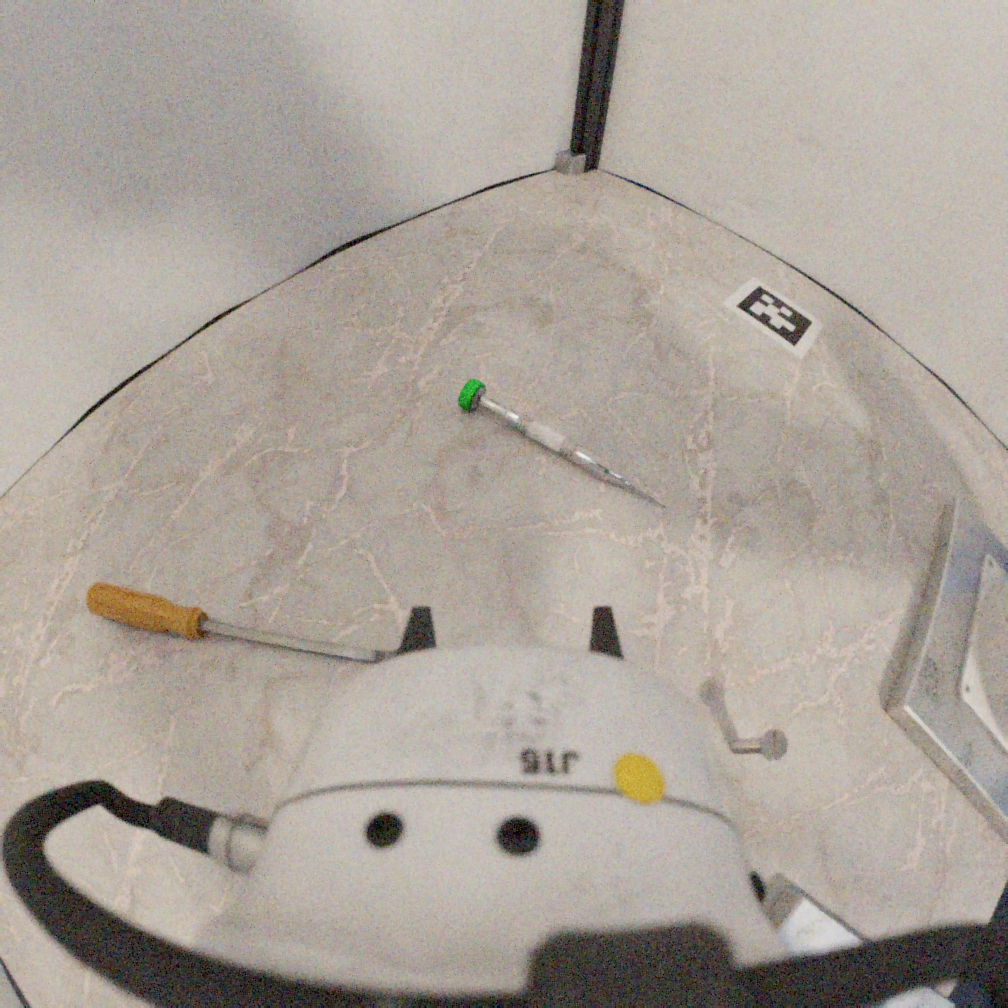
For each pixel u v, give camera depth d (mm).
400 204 389
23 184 142
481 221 407
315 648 203
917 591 230
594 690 62
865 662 209
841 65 217
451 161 389
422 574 232
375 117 299
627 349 318
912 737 182
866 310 377
